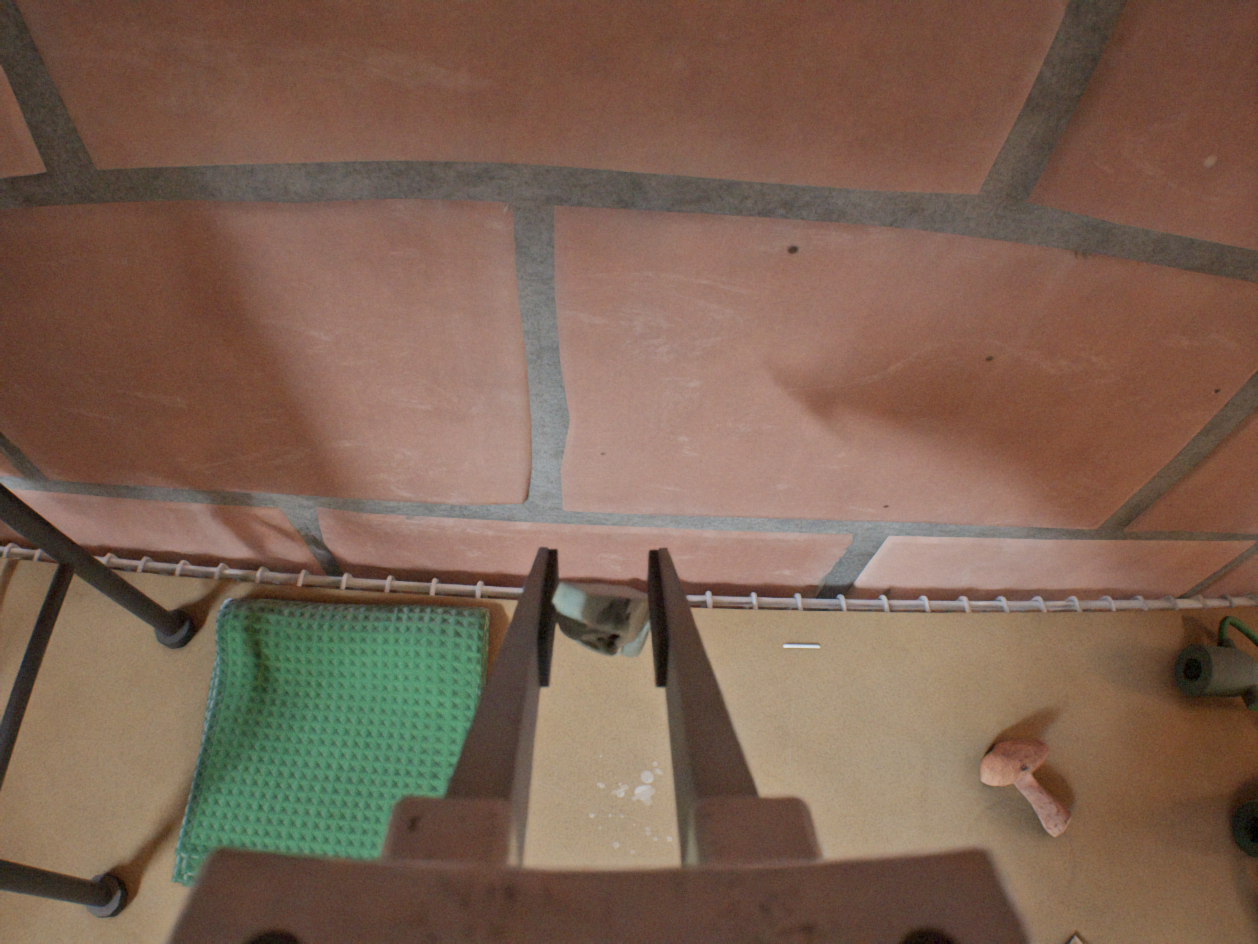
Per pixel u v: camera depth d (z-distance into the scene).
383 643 0.370
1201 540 0.397
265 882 0.059
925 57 0.174
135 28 0.166
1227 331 0.248
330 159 0.204
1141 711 0.379
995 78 0.176
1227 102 0.171
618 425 0.311
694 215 0.222
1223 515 0.365
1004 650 0.400
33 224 0.219
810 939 0.056
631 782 0.353
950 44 0.170
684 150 0.201
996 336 0.259
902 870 0.062
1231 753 0.363
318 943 0.054
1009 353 0.266
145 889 0.304
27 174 0.201
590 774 0.354
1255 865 0.325
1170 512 0.363
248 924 0.055
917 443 0.317
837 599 0.425
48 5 0.157
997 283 0.237
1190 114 0.176
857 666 0.392
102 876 0.298
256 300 0.253
